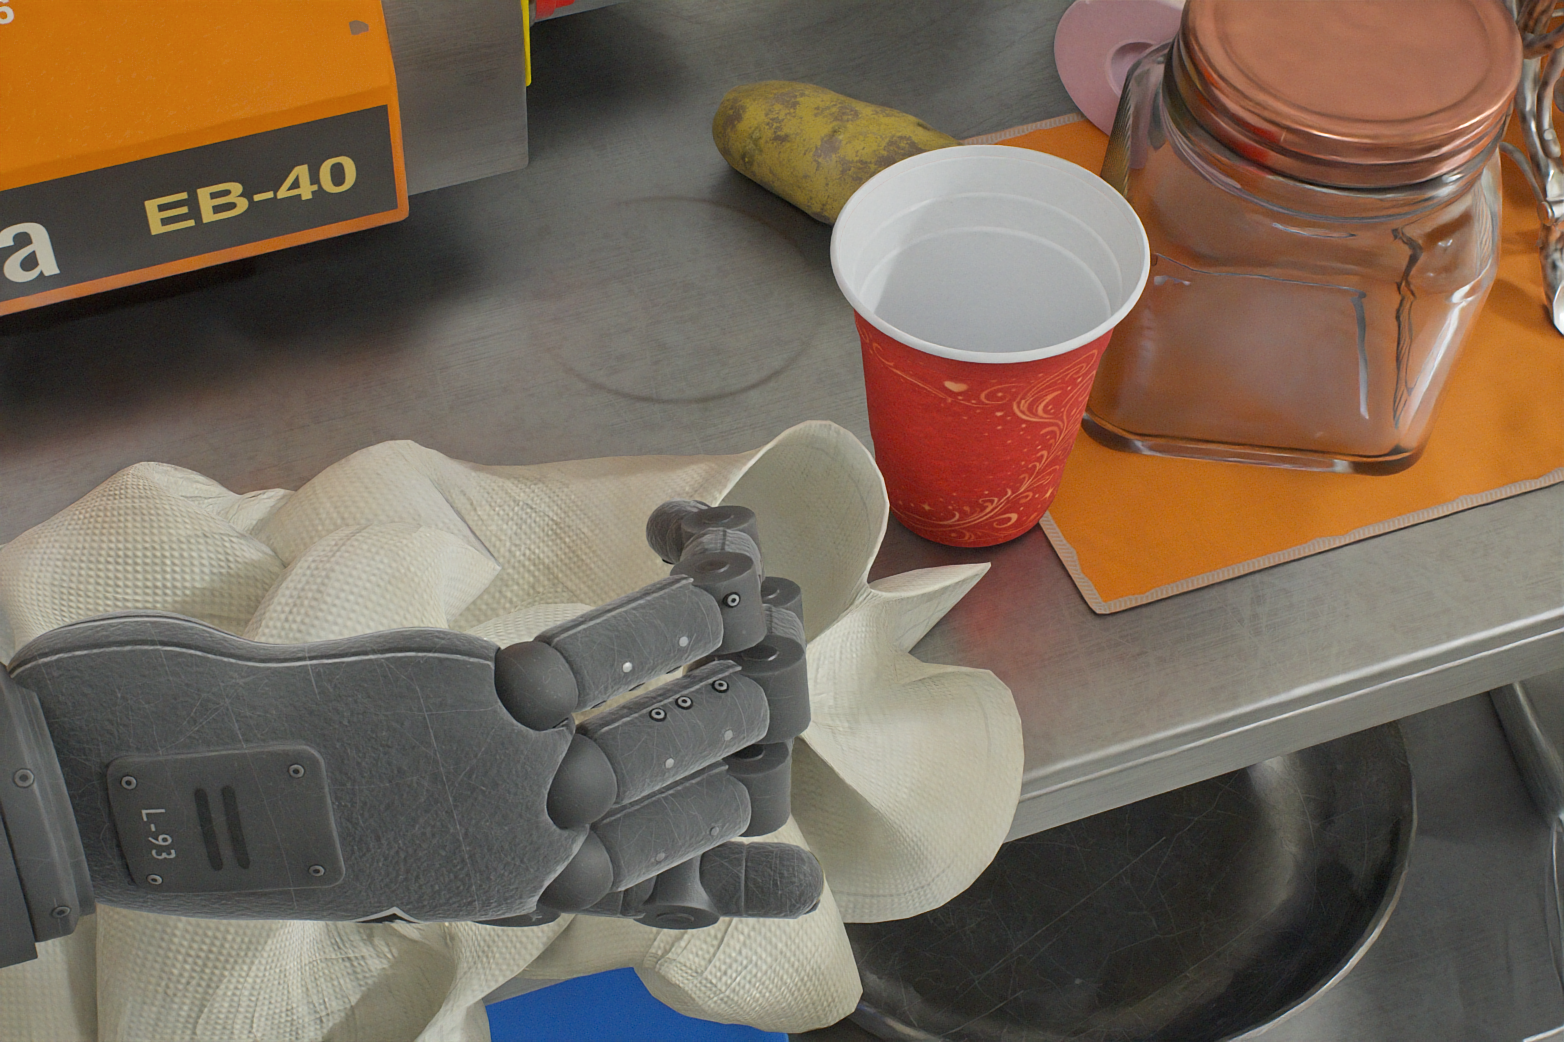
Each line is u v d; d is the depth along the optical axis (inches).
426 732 19.06
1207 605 29.01
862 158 31.18
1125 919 50.85
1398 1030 49.78
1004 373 25.85
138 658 19.16
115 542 25.51
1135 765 28.35
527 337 30.99
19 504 29.20
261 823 19.31
